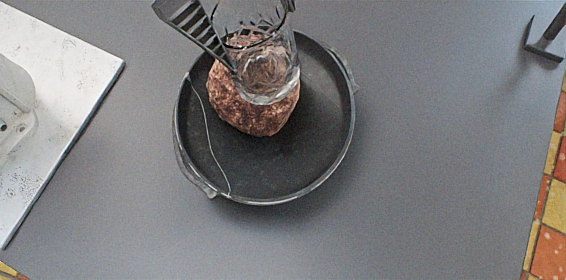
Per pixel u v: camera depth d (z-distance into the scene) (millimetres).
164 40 753
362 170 649
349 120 601
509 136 661
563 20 672
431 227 612
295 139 644
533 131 663
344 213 625
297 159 622
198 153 613
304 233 616
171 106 702
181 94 625
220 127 648
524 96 686
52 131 680
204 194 643
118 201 644
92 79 714
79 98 701
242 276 596
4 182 649
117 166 665
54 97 703
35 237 627
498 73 704
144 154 672
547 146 653
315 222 621
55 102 700
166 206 638
